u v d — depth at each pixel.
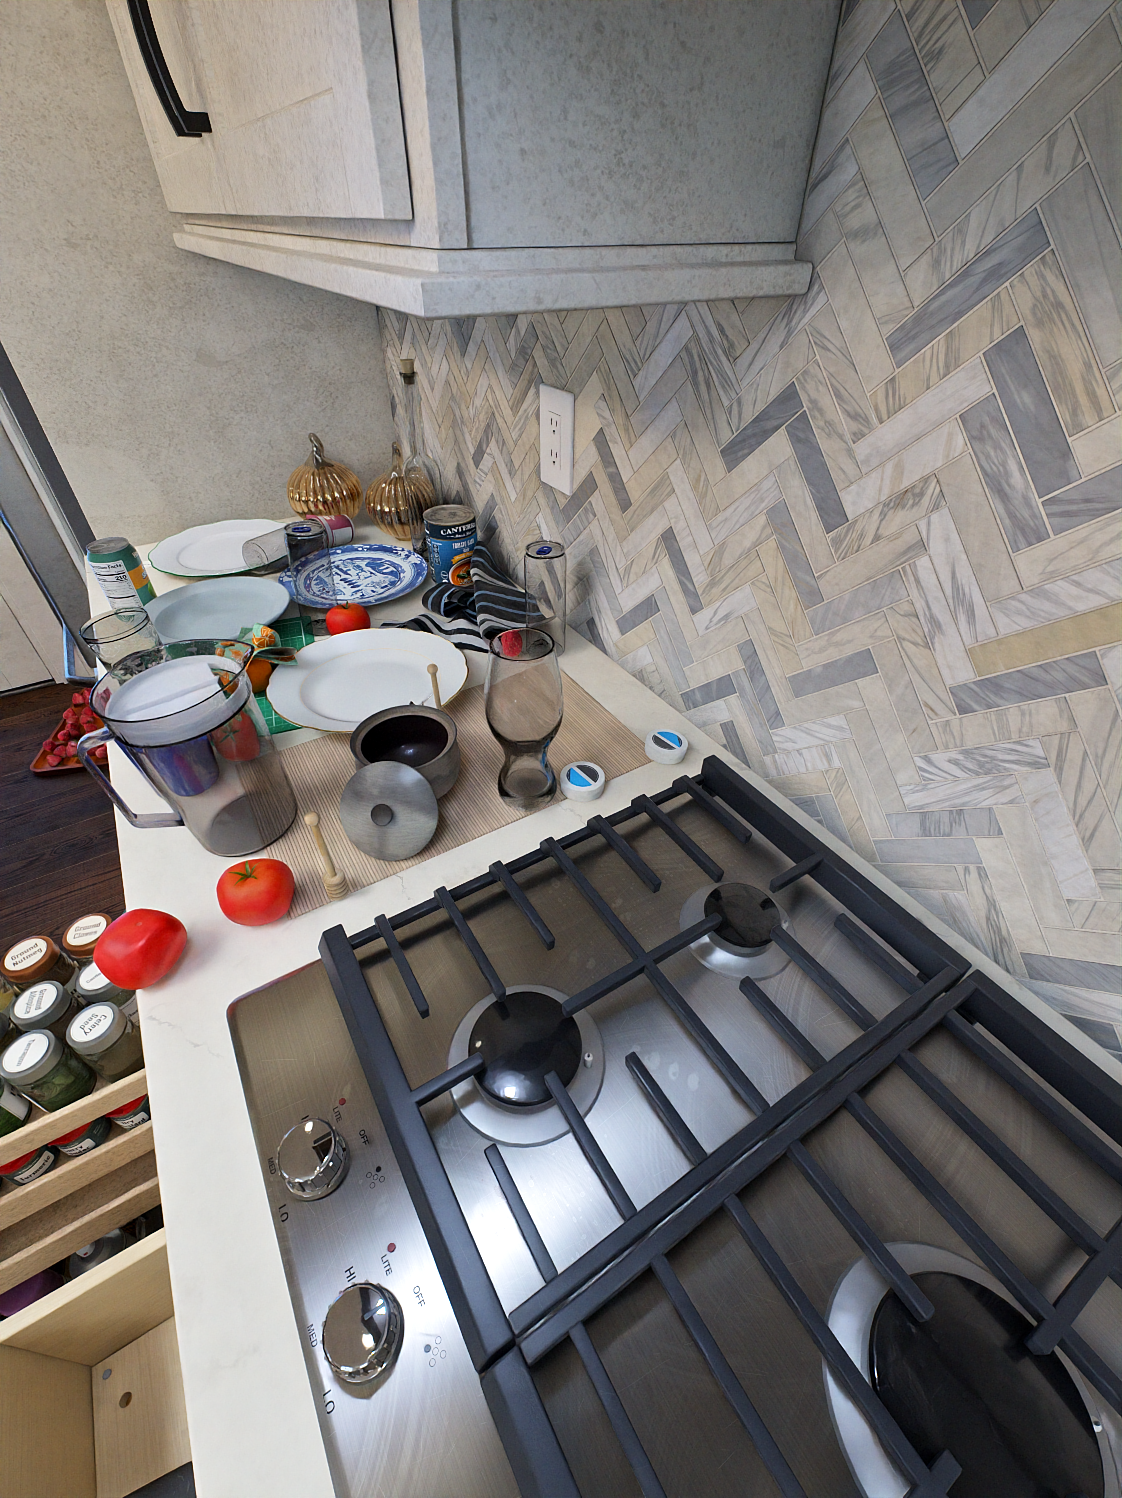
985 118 0.367
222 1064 0.485
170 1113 0.459
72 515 1.192
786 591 0.608
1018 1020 0.460
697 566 0.702
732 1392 0.314
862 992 0.524
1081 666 0.420
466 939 0.509
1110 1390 0.316
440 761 0.644
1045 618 0.428
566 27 0.345
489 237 0.381
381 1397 0.344
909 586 0.501
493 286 0.371
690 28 0.376
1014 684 0.460
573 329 0.744
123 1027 0.616
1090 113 0.330
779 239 0.483
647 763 0.751
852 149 0.431
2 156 0.890
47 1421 0.567
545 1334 0.330
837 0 0.410
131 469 1.163
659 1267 0.351
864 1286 0.378
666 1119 0.411
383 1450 0.329
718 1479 0.322
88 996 0.630
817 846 0.585
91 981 0.638
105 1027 0.602
